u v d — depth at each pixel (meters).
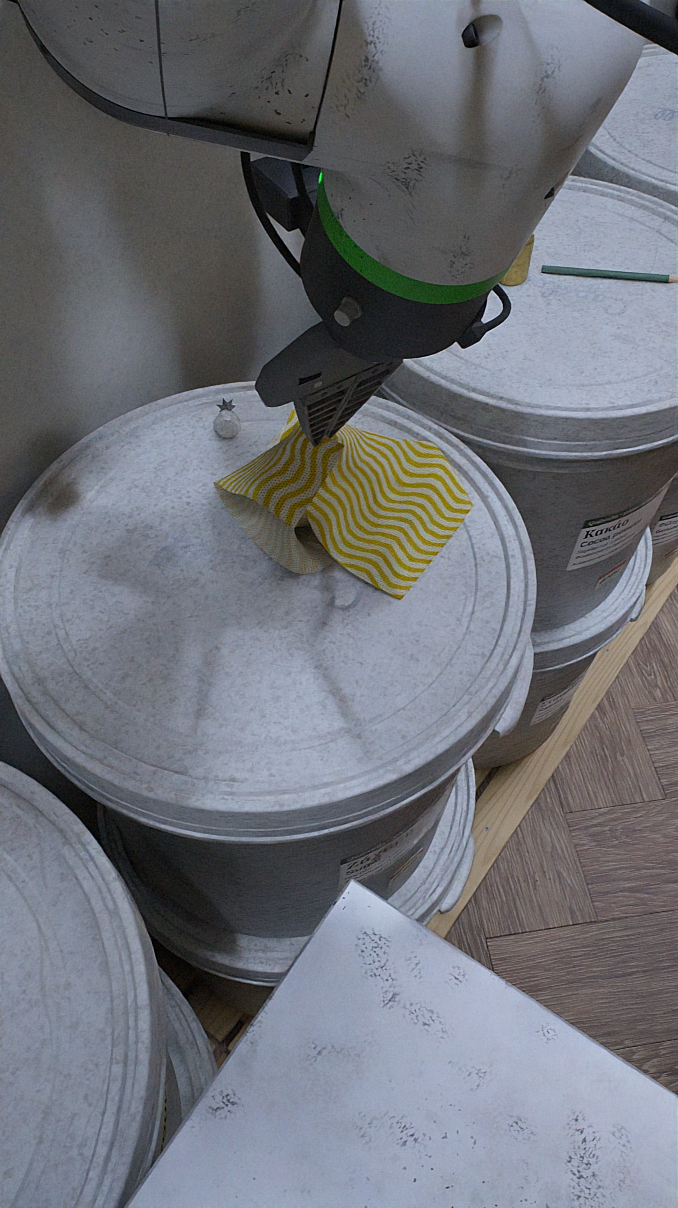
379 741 0.613
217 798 0.585
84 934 0.534
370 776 0.596
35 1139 0.472
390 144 0.339
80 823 0.568
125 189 0.707
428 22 0.307
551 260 0.954
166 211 0.755
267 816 0.582
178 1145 0.373
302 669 0.646
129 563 0.702
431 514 0.733
